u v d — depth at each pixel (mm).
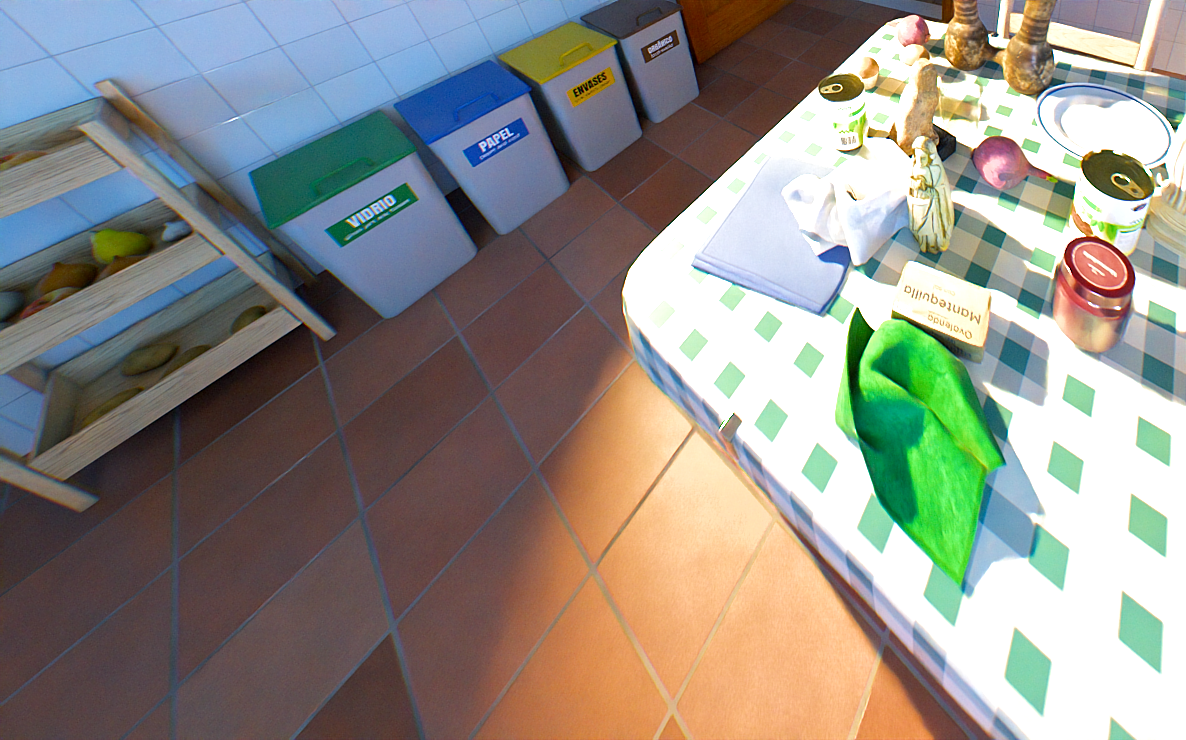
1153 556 341
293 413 1133
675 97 2015
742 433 430
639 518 908
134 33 1124
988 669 306
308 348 1272
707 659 753
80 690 789
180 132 1208
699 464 971
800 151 745
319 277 1470
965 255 562
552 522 915
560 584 842
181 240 1047
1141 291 505
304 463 1041
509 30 1801
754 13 2615
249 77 1286
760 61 2335
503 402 1109
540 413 1081
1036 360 458
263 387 1193
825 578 817
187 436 1112
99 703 775
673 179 1688
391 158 1239
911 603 333
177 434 1118
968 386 429
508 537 903
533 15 1863
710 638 772
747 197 667
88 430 990
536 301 1326
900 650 742
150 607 868
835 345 488
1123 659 304
